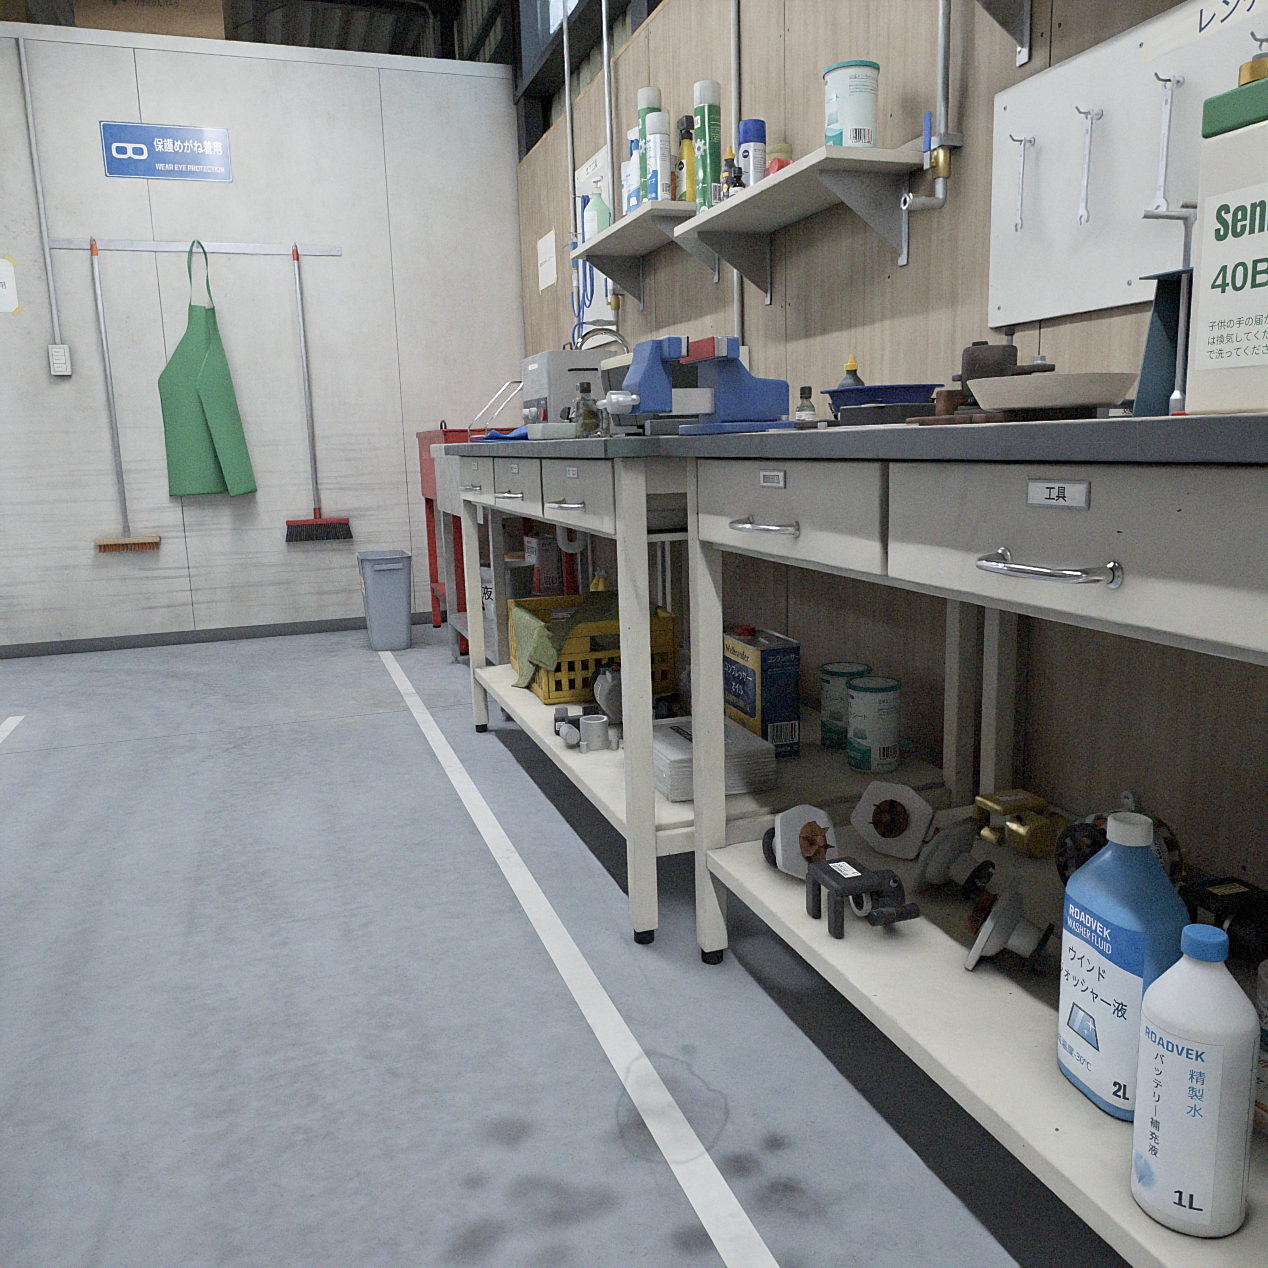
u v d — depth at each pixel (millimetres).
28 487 4487
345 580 4977
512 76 4850
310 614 4950
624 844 2250
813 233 2408
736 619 3000
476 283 4958
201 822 2463
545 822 2395
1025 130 1717
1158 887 971
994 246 1812
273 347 4714
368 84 4670
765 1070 1432
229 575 4806
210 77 4466
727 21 2727
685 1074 1429
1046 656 1796
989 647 1827
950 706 1950
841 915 1363
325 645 4649
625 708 1739
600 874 2098
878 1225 1146
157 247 4499
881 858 1629
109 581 4647
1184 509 737
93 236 4419
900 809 1631
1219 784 1482
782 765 2105
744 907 1931
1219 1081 820
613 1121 1335
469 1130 1326
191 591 4765
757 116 2616
